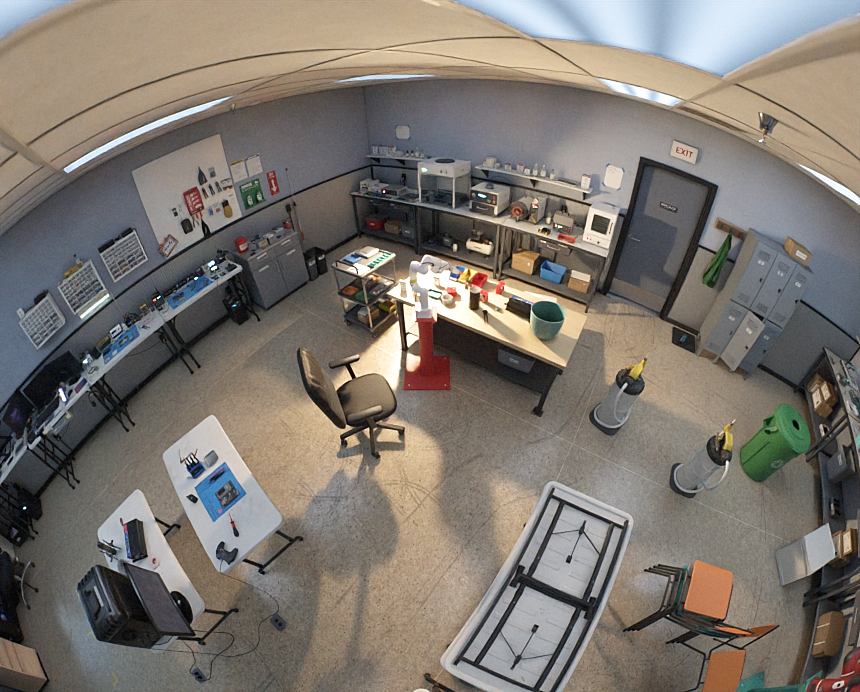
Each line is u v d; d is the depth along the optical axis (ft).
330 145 14.617
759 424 8.466
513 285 14.936
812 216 5.733
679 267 11.502
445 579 6.526
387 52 3.274
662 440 8.728
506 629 3.888
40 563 4.141
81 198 6.011
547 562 4.647
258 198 12.591
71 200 5.677
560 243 12.091
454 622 5.750
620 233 12.098
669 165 9.078
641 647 4.550
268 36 1.448
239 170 11.289
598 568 4.334
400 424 9.770
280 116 11.485
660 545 6.404
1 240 3.520
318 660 4.943
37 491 6.024
